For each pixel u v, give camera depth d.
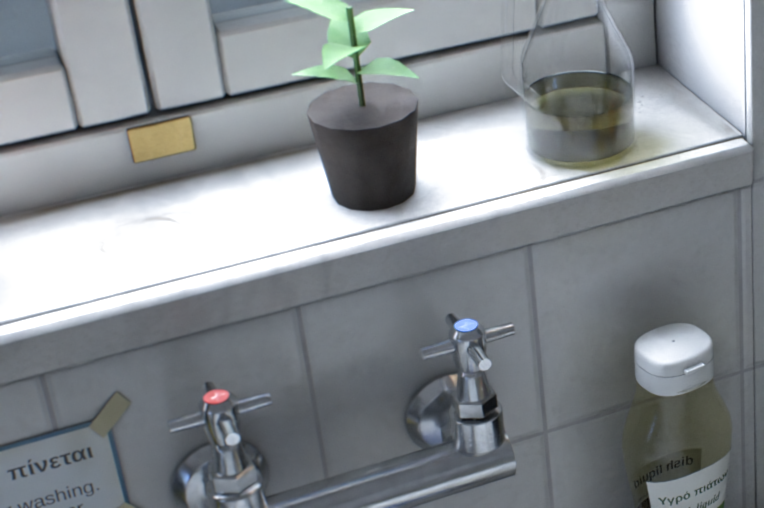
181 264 1.058
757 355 1.267
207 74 1.138
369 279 1.083
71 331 1.011
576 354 1.193
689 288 1.211
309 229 1.090
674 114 1.211
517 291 1.148
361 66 1.186
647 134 1.186
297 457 1.131
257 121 1.164
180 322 1.039
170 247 1.076
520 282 1.146
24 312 1.017
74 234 1.093
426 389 1.145
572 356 1.193
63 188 1.126
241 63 1.145
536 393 1.193
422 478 1.092
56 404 1.038
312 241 1.077
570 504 1.252
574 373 1.200
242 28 1.137
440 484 1.097
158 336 1.037
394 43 1.187
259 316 1.065
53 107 1.103
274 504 1.063
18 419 1.031
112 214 1.113
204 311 1.043
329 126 1.074
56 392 1.034
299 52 1.160
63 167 1.120
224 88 1.150
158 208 1.118
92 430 1.054
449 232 1.094
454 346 1.068
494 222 1.105
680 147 1.169
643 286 1.192
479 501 1.214
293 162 1.166
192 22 1.118
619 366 1.215
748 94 1.163
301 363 1.100
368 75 1.186
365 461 1.156
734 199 1.193
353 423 1.138
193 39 1.123
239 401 1.023
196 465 1.089
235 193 1.132
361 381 1.126
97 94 1.112
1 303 1.026
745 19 1.138
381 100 1.103
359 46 1.086
